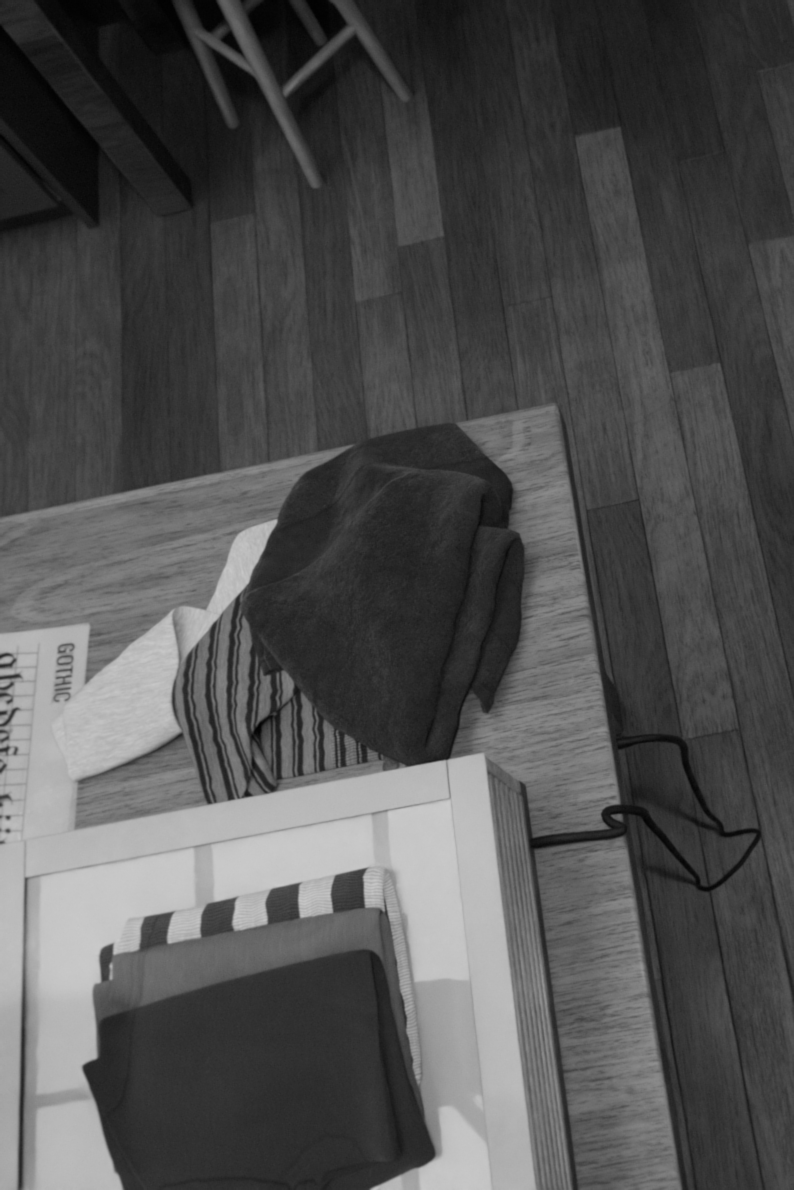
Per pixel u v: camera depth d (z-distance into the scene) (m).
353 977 0.628
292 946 0.650
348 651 0.838
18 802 0.864
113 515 0.937
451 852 0.685
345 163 1.999
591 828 0.806
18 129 1.811
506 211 1.924
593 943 0.780
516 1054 0.639
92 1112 0.660
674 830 1.553
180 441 1.853
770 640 1.625
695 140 1.925
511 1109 0.630
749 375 1.767
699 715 1.602
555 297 1.856
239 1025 0.631
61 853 0.710
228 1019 0.632
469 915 0.667
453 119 2.002
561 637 0.855
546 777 0.822
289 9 2.134
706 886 1.497
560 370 1.810
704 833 1.547
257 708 0.843
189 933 0.666
